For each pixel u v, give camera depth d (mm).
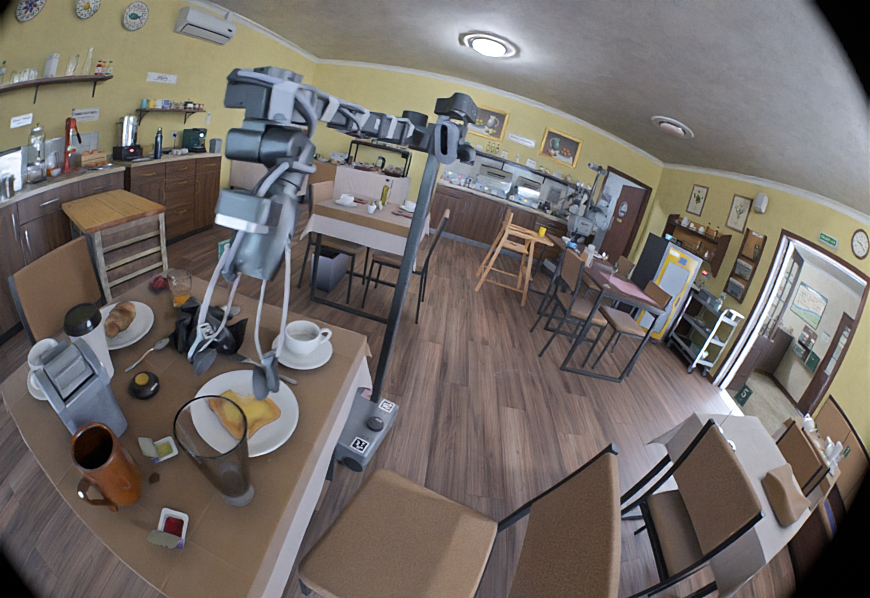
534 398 1800
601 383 2086
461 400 1669
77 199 1066
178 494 275
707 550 293
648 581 588
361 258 3247
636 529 893
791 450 422
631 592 565
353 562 462
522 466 1288
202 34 1902
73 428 195
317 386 575
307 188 4763
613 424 1651
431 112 4686
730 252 2476
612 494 342
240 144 273
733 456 389
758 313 1898
